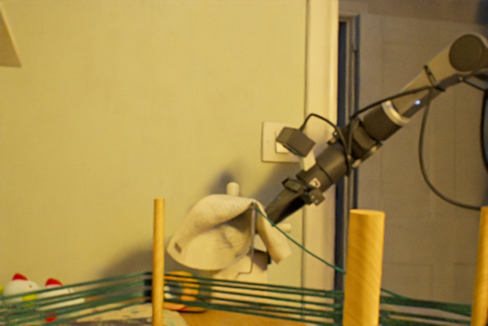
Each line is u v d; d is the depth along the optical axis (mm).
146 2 1217
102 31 1188
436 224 2910
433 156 2929
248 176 1260
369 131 1029
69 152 1158
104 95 1183
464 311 521
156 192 1203
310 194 982
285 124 1281
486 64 868
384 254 2838
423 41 2947
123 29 1201
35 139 1141
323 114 1299
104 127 1180
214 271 1038
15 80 1137
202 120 1238
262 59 1283
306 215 1276
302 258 1285
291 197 1025
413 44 2942
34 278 1128
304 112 1305
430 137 2940
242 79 1268
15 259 1120
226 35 1263
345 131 1051
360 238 198
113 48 1193
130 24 1205
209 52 1250
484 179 2997
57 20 1165
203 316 966
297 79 1304
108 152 1180
